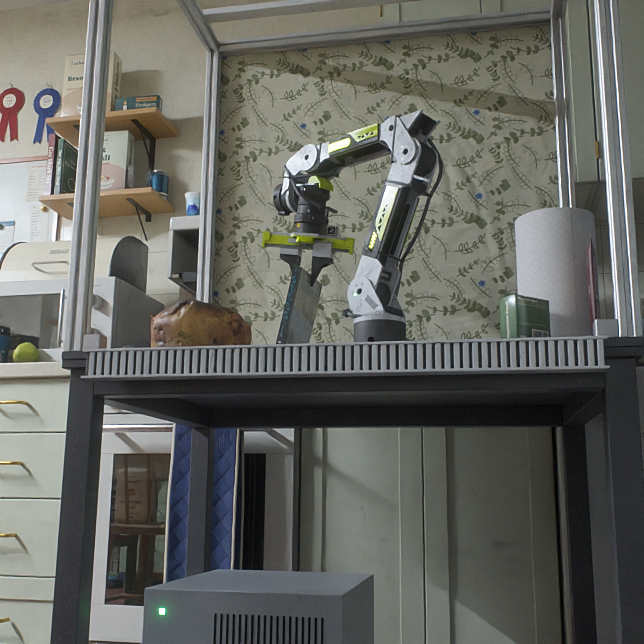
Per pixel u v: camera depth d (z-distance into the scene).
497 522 1.855
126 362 1.197
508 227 1.786
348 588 1.323
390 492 1.923
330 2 1.839
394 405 1.682
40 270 2.427
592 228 1.270
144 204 2.796
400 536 1.890
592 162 2.233
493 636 1.808
